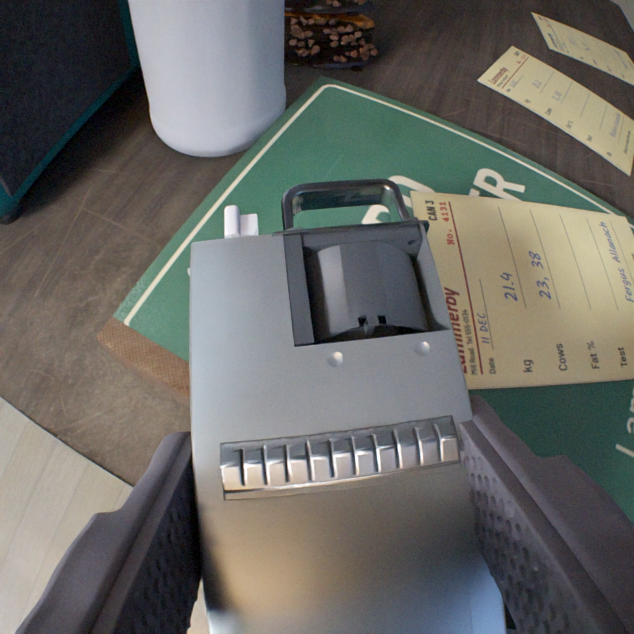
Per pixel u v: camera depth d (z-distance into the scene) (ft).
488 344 0.630
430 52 1.133
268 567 0.282
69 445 0.609
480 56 1.152
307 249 0.409
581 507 0.195
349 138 0.820
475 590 0.270
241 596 0.271
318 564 0.283
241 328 0.365
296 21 0.924
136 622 0.177
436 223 0.727
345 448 0.317
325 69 1.052
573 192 0.797
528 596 0.189
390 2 1.298
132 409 0.644
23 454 0.591
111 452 0.611
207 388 0.342
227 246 0.401
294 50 1.000
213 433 0.326
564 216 0.758
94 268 0.754
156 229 0.796
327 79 0.913
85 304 0.721
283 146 0.802
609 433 0.571
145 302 0.645
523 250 0.713
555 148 0.968
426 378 0.346
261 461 0.312
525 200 0.773
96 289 0.735
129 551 0.219
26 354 0.672
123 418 0.636
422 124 0.853
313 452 0.316
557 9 1.501
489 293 0.670
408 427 0.327
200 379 0.345
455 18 1.277
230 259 0.395
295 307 0.374
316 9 0.894
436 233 0.718
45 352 0.676
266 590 0.274
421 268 0.431
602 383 0.609
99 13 0.713
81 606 0.167
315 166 0.780
